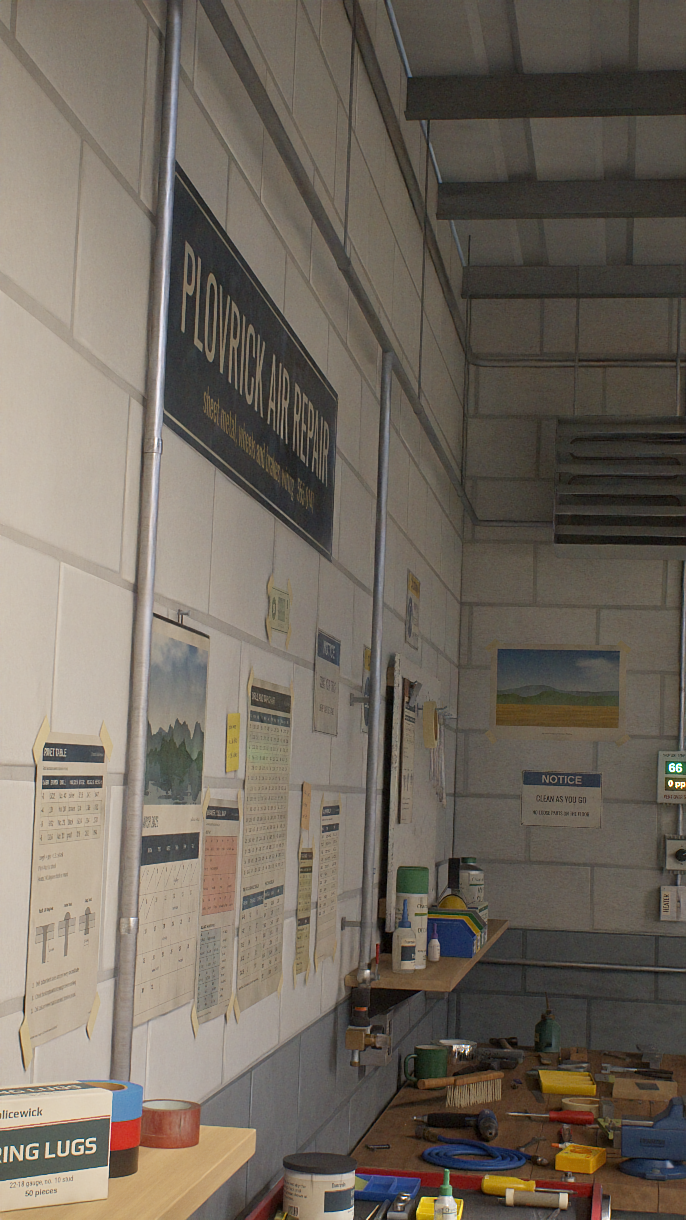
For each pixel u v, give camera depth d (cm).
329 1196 240.3
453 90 401.8
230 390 230.5
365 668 357.5
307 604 292.5
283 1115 281.4
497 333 573.3
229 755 235.6
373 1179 267.5
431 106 402.2
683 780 545.8
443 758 463.1
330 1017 326.2
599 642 558.4
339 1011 336.4
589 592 560.4
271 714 263.1
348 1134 352.4
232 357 231.2
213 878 227.8
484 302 575.0
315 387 293.0
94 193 171.2
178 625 204.8
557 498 539.9
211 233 218.1
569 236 513.6
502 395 571.0
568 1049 505.3
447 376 509.2
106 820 181.0
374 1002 348.8
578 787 554.3
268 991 265.7
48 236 158.5
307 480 287.6
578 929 550.3
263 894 260.3
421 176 435.3
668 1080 454.5
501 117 399.1
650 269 537.4
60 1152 117.0
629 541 544.8
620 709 555.0
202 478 217.7
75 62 165.0
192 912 215.2
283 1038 279.5
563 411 567.5
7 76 147.3
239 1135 142.8
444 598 515.8
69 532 166.2
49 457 159.9
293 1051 289.0
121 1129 126.3
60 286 162.2
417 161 427.4
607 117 429.1
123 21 180.1
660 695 553.9
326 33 297.6
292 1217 234.2
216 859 229.3
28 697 155.6
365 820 337.7
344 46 316.5
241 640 243.0
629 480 546.7
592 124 428.1
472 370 573.4
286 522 270.7
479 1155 350.7
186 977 212.9
